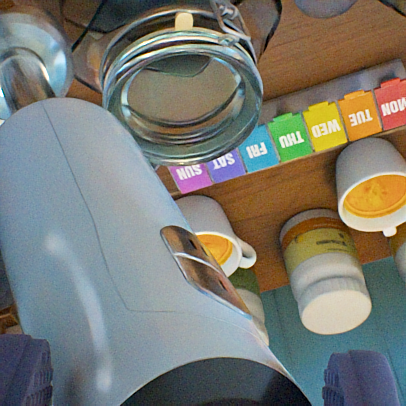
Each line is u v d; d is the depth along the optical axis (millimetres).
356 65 710
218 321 216
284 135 712
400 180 749
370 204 763
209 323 213
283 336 860
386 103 705
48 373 203
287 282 875
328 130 715
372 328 843
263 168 733
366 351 203
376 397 186
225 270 777
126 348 205
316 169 779
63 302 240
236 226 812
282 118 701
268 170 772
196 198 771
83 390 201
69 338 227
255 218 809
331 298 753
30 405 181
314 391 816
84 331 222
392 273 876
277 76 705
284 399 203
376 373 194
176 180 728
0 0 628
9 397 178
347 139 761
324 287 753
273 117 700
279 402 201
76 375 210
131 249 245
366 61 708
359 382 191
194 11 536
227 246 773
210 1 533
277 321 872
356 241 849
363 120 714
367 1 671
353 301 760
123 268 237
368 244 855
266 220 813
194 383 193
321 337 850
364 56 705
